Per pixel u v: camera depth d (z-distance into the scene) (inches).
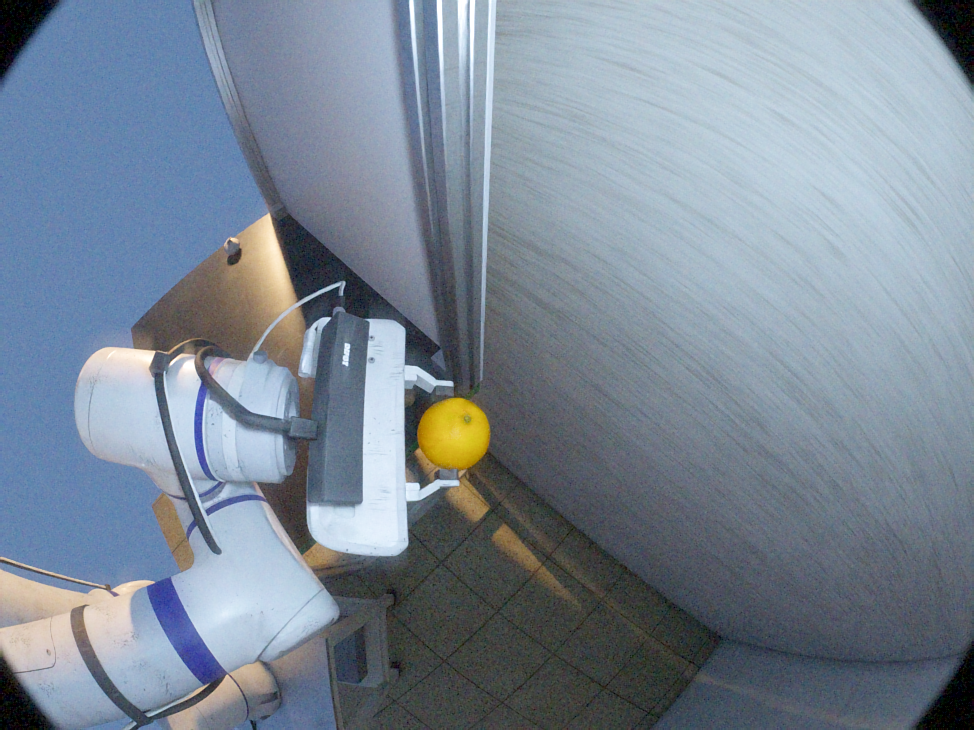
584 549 48.16
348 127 12.60
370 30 7.33
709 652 37.20
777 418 11.05
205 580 6.86
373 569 45.89
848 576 10.43
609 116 8.61
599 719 33.04
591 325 16.77
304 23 8.38
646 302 13.14
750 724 17.03
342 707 33.16
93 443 5.40
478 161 8.95
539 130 10.80
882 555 7.67
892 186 3.26
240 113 20.92
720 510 18.22
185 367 7.29
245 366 8.41
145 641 3.89
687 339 12.69
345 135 13.27
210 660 5.17
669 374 14.81
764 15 2.97
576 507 41.60
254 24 10.00
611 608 43.22
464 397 22.53
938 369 3.83
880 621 7.85
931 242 2.84
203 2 9.22
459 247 11.29
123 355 6.51
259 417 6.31
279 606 7.65
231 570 7.69
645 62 6.41
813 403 9.17
